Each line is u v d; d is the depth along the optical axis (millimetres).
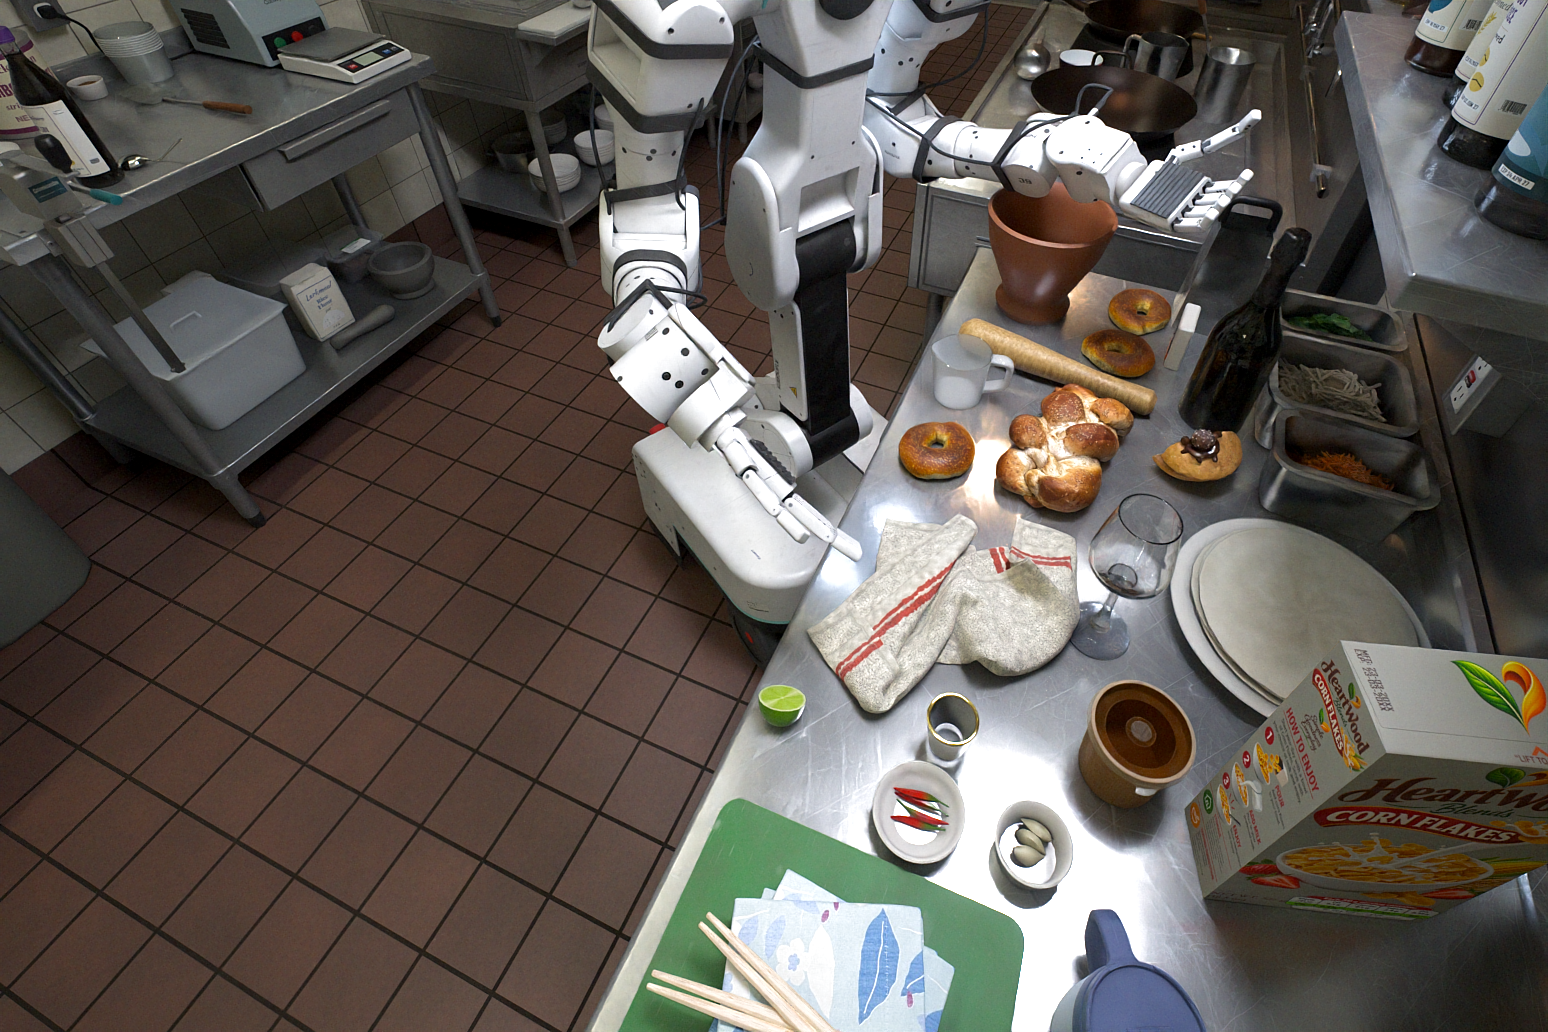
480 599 1848
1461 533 879
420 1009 1284
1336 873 588
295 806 1506
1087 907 653
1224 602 831
